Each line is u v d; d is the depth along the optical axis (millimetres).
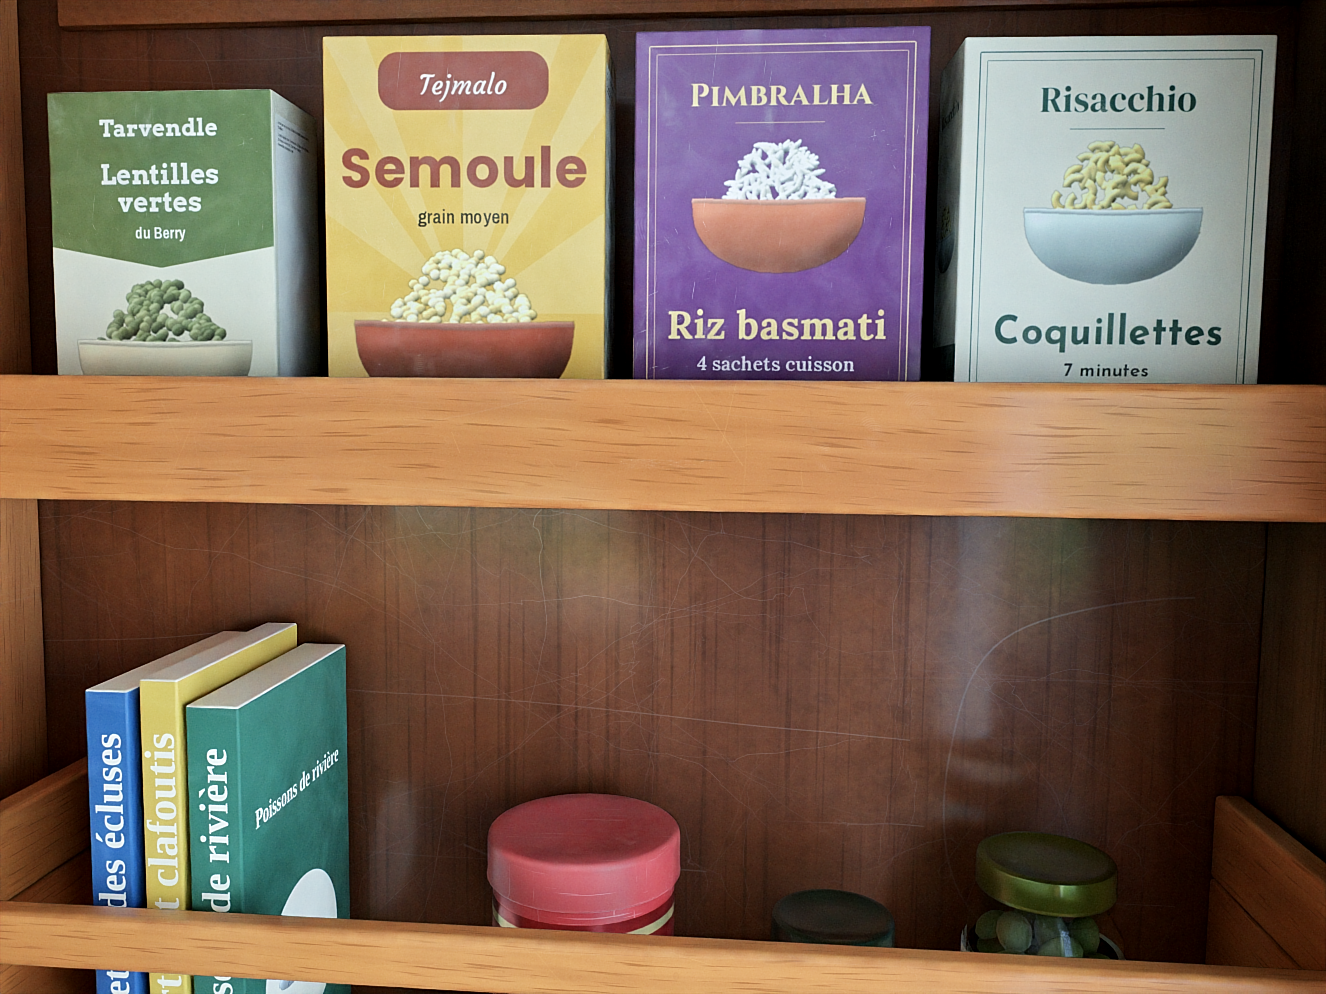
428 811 552
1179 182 425
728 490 401
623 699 538
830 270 438
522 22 513
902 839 531
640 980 402
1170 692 514
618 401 402
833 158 434
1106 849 523
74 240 465
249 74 527
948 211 449
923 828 530
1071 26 491
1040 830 525
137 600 556
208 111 455
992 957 397
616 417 402
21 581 543
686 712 535
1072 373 433
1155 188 425
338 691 534
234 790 433
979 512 394
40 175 541
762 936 542
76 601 559
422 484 411
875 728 528
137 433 419
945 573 518
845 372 441
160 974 442
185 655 494
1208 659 511
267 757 456
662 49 437
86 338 468
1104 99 424
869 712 527
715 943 405
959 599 518
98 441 421
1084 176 426
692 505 403
